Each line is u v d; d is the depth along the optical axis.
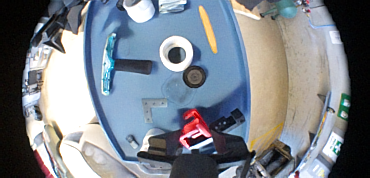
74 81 0.906
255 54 0.967
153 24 0.178
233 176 1.307
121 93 0.206
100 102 0.208
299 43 0.615
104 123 0.210
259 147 1.303
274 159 1.191
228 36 0.190
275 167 1.019
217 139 0.145
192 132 0.158
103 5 0.144
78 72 0.886
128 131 0.229
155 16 0.173
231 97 0.220
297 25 0.499
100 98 0.206
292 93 1.018
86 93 0.966
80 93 0.957
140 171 0.474
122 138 0.233
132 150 0.244
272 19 0.832
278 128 1.253
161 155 0.117
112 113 0.216
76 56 0.825
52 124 1.060
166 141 0.124
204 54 0.198
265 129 1.217
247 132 0.221
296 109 0.943
